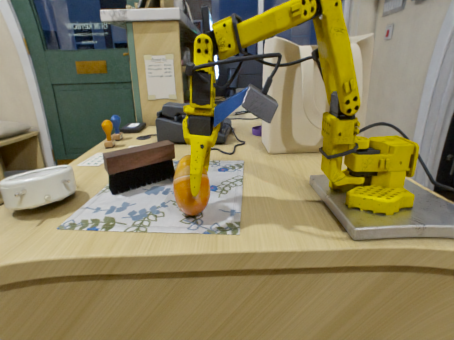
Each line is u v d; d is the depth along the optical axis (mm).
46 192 397
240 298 346
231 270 335
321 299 348
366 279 340
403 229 326
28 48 2323
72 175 439
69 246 334
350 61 321
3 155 2528
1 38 2308
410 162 369
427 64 1743
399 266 335
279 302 349
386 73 2138
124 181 465
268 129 620
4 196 394
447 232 329
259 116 323
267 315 354
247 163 581
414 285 342
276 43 564
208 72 332
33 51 2328
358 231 324
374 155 365
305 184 477
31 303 343
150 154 480
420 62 1795
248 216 385
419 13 1827
